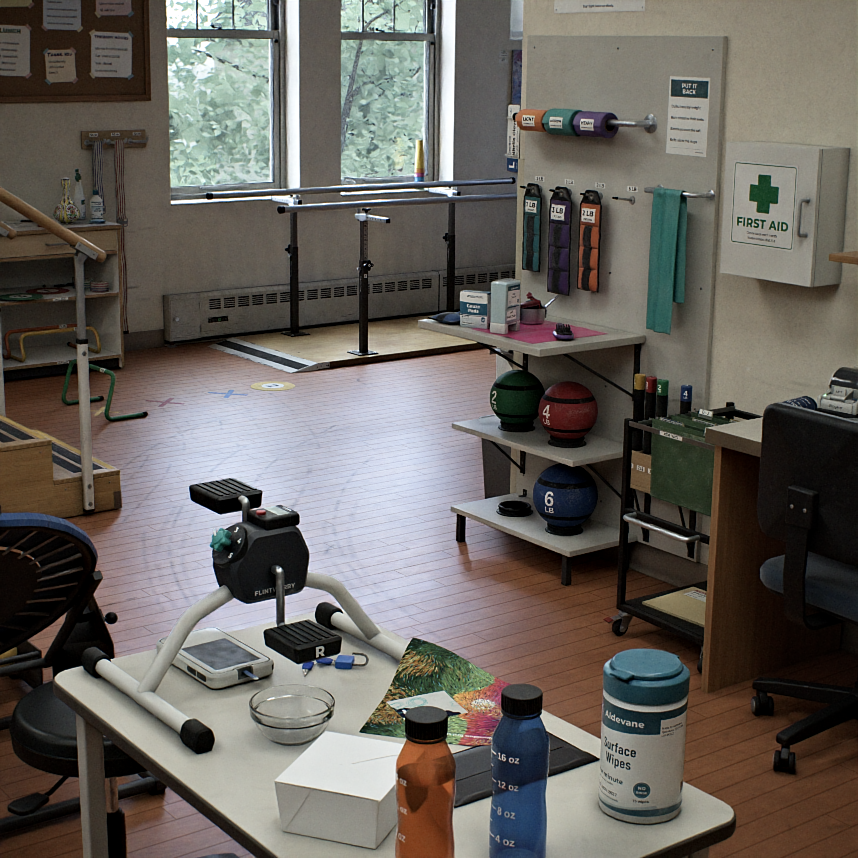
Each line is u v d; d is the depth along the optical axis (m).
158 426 7.129
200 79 9.042
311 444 6.838
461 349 9.000
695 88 4.715
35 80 8.262
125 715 2.260
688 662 4.437
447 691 2.356
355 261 9.733
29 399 7.642
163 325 9.018
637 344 5.060
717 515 4.107
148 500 5.962
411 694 2.342
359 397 7.774
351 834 1.894
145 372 8.310
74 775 2.756
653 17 4.842
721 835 1.960
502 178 9.912
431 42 9.947
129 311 8.871
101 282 8.268
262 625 2.623
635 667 1.938
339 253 9.650
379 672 2.431
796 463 3.639
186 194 9.155
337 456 6.642
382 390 7.940
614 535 5.185
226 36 9.080
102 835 2.449
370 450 6.748
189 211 8.975
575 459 4.963
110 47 8.478
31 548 3.434
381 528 5.651
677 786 1.965
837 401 4.167
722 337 4.787
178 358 8.695
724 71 4.630
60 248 8.030
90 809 2.427
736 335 4.740
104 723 2.240
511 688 1.830
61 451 6.059
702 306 4.812
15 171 8.306
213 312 9.108
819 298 4.465
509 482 5.850
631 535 5.187
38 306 8.505
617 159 5.027
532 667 4.390
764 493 3.778
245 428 7.111
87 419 5.654
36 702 2.893
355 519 5.755
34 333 8.124
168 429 7.075
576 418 5.048
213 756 2.133
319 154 9.424
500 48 10.086
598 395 5.249
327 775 1.927
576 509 5.113
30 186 8.373
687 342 4.884
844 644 4.548
